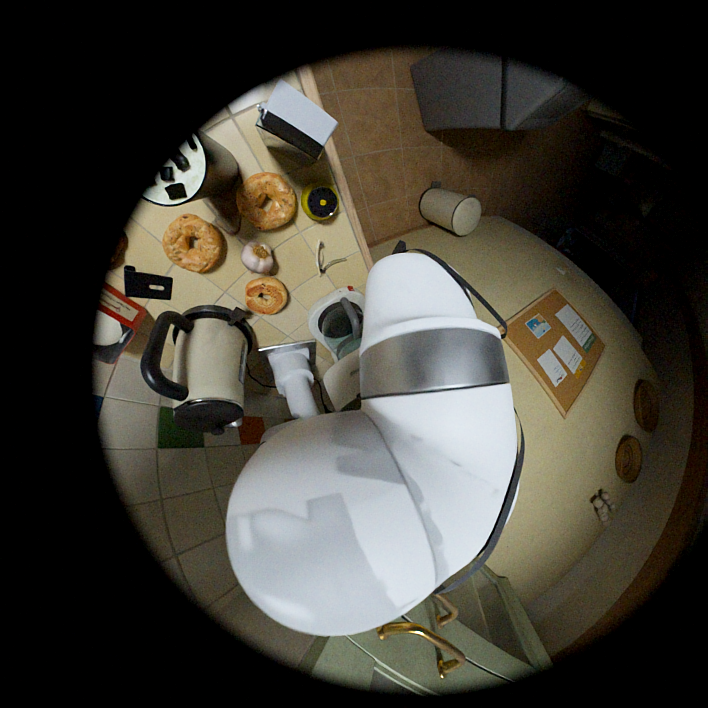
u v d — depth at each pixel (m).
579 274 0.878
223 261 0.120
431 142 0.433
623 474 0.328
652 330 0.817
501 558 0.337
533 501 0.413
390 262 0.063
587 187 1.041
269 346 0.317
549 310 0.675
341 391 0.244
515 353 0.611
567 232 1.326
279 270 0.210
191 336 0.112
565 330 0.632
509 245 0.907
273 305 0.235
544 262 0.843
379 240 0.958
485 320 0.675
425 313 0.057
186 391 0.088
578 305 0.703
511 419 0.050
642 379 0.508
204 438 0.159
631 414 0.457
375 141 0.349
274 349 0.330
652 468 0.278
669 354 0.491
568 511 0.368
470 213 0.712
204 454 0.143
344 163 0.398
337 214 0.195
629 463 0.365
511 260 0.836
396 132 0.333
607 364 0.566
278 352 0.348
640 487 0.279
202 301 0.128
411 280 0.061
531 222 1.542
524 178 0.828
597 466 0.412
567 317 0.658
